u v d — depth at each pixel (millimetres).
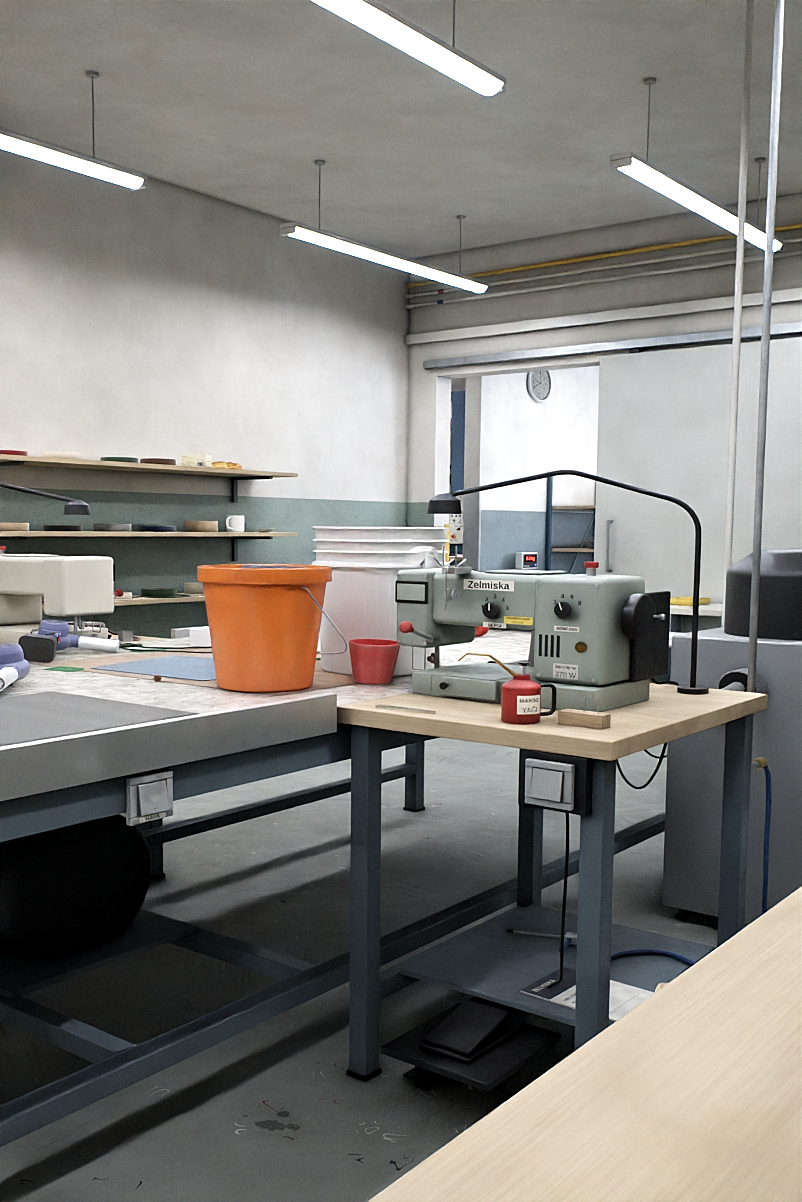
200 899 3111
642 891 3212
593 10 3518
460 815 4050
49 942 2163
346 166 5048
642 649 2081
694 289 5746
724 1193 398
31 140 3813
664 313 5808
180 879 3286
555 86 4122
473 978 2110
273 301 5901
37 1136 1894
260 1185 1759
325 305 6218
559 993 2036
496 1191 398
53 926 2168
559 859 2914
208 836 3746
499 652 2960
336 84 4117
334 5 2734
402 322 6760
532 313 6310
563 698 2005
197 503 5582
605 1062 496
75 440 4996
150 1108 1989
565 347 6141
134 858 2314
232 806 4152
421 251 6582
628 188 5343
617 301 6001
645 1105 459
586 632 1997
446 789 4453
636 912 3035
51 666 2576
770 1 3451
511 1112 452
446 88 4148
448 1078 2108
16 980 2075
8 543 4767
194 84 4127
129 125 4553
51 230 4831
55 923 2171
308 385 6153
